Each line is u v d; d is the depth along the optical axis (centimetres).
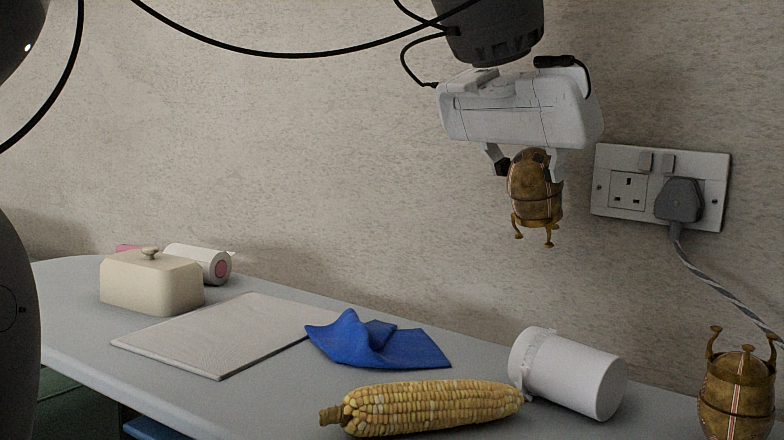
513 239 92.3
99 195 147.7
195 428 67.3
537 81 69.2
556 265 89.2
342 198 108.5
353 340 82.4
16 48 45.9
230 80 119.2
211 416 67.8
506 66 89.2
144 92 133.5
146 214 139.0
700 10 75.1
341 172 107.8
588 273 86.9
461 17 68.0
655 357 83.6
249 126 118.1
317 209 111.9
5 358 38.3
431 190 98.7
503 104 74.4
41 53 152.6
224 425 66.1
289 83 111.4
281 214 116.8
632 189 81.3
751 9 72.3
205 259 106.5
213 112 122.9
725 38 74.1
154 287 93.4
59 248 160.5
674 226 77.2
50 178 158.2
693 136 77.4
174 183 132.3
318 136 109.5
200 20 121.3
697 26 75.5
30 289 41.2
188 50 124.3
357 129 104.7
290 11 109.0
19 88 160.3
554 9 84.4
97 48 140.2
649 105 79.6
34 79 155.9
